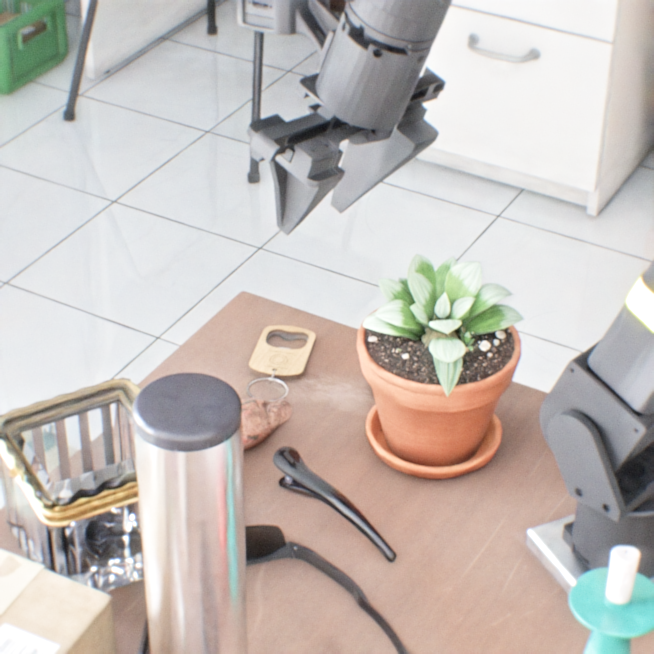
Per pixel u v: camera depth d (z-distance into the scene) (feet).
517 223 9.042
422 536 3.403
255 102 9.210
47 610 2.896
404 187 9.357
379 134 3.194
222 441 2.357
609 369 2.978
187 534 2.437
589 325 8.230
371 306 8.350
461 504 3.488
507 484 3.544
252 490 3.519
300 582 3.286
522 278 8.582
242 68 10.618
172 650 2.599
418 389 3.353
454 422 3.438
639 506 3.130
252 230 8.950
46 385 7.768
